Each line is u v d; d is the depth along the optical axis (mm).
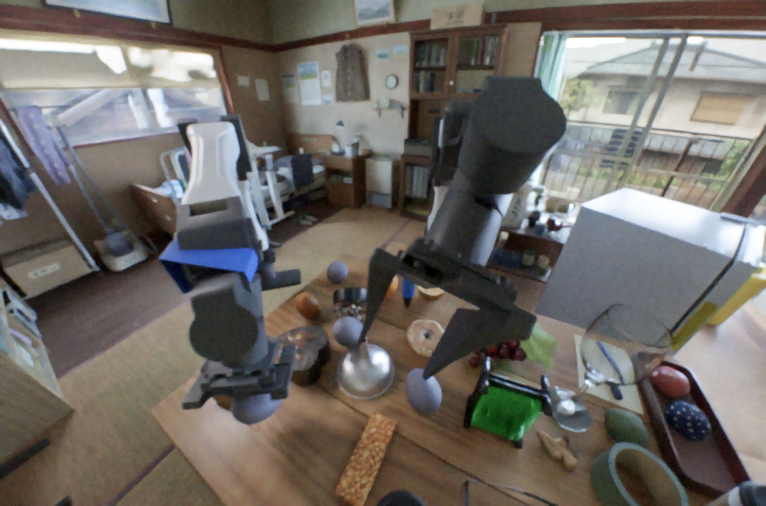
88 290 1622
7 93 1367
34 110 1288
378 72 2486
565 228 1533
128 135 2018
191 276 246
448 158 243
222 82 2551
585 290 881
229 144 344
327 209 2944
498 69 1769
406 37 2205
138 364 1151
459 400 413
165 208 1776
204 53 2299
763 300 1424
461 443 354
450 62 1901
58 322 1353
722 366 1110
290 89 3106
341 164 2711
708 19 1279
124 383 1060
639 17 1438
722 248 567
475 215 189
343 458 338
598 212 784
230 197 270
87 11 1511
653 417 358
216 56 2404
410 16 2105
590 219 812
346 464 331
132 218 2139
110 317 1412
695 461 306
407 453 344
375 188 2824
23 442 802
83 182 1778
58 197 1669
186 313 1471
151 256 2032
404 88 2440
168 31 1971
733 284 537
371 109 2716
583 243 851
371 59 2455
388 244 2233
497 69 1773
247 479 310
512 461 331
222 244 246
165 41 1978
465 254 181
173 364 1165
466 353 194
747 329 1306
